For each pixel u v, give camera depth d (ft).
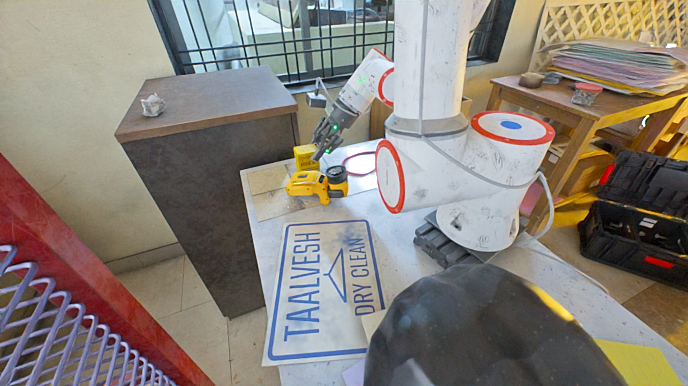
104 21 2.962
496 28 5.313
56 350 3.776
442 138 1.137
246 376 3.479
